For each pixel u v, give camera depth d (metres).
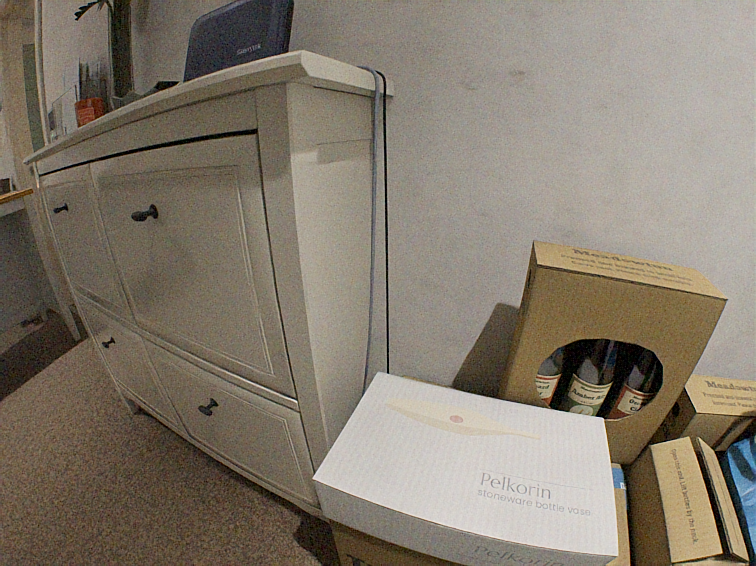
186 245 0.416
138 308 0.579
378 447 0.333
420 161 0.439
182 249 0.424
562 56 0.306
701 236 0.307
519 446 0.318
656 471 0.275
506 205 0.415
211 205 0.363
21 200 1.063
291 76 0.242
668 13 0.219
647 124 0.293
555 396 0.456
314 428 0.465
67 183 0.548
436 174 0.438
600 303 0.298
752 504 0.172
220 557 0.631
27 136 1.326
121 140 0.397
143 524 0.671
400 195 0.473
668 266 0.306
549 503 0.251
